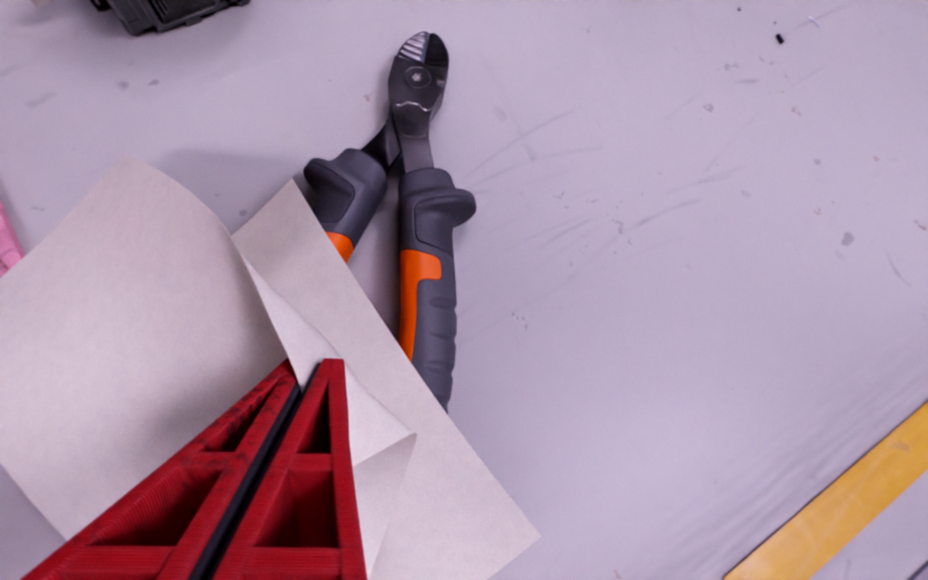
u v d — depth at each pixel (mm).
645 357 190
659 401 187
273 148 189
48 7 190
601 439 179
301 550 56
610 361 188
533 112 212
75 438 118
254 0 205
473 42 216
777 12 250
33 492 122
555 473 174
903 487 192
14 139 175
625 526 173
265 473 68
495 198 198
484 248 192
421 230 167
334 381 89
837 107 239
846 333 207
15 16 187
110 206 141
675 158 217
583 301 192
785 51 244
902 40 259
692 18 240
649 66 228
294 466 69
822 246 217
